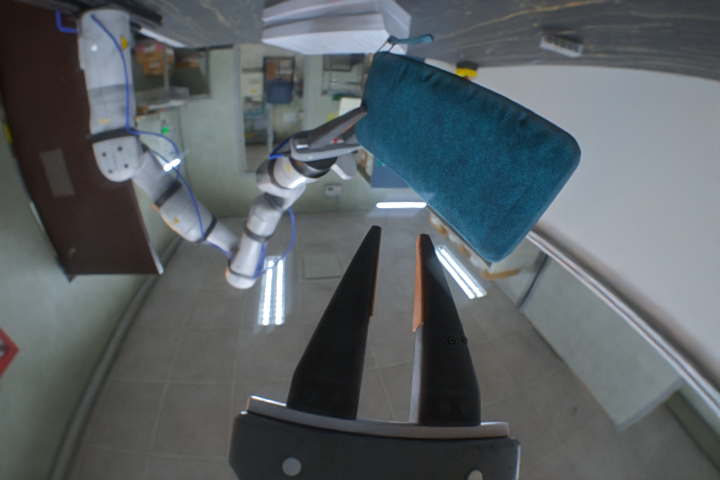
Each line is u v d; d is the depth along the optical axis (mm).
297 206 4391
